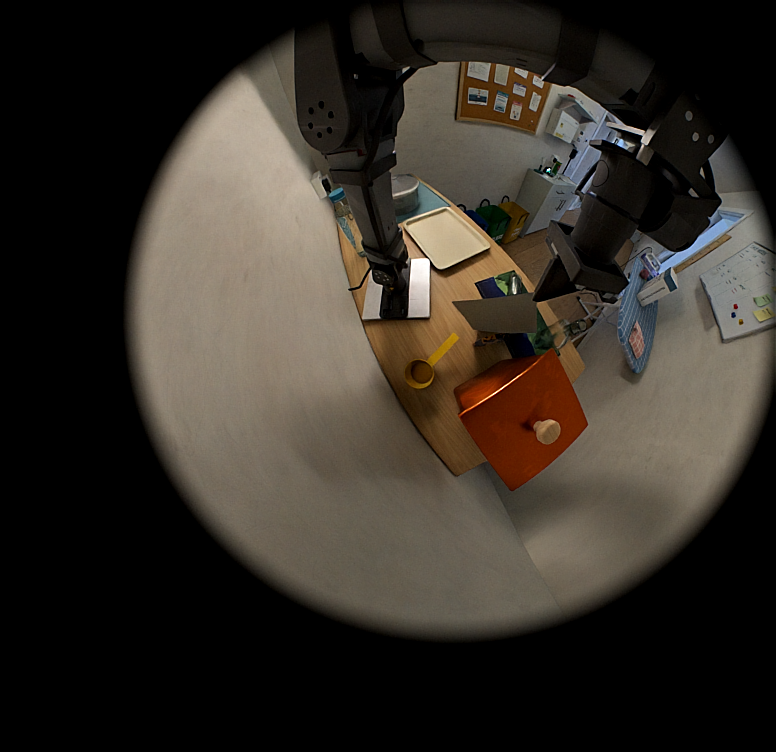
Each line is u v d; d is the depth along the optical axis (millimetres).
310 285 193
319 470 54
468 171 871
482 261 461
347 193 117
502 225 1270
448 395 330
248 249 64
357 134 55
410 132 452
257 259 79
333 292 281
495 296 422
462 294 418
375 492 80
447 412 316
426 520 84
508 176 1052
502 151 770
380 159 94
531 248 1660
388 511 67
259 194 68
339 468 73
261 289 83
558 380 167
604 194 63
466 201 1163
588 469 246
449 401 326
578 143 732
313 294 195
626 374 479
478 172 911
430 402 322
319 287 224
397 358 350
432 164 710
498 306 256
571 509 145
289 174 142
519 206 1363
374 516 52
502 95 308
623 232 69
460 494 199
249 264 67
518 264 1548
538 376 168
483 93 294
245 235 58
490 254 474
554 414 151
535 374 169
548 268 158
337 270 357
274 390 64
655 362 334
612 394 470
